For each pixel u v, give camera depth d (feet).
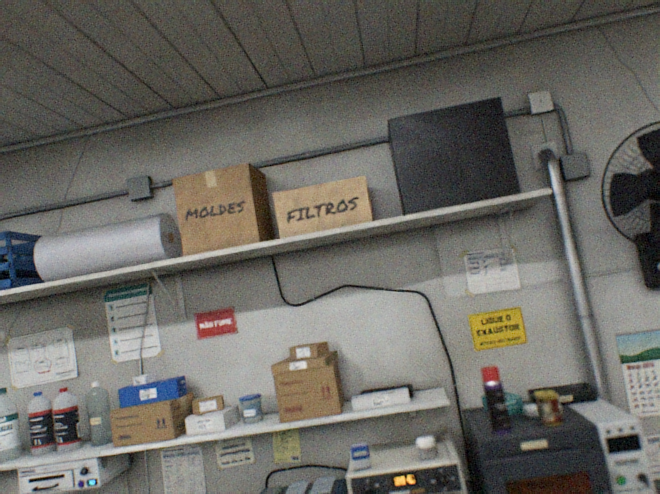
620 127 6.818
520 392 6.699
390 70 7.248
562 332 6.697
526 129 6.960
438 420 6.791
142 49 5.800
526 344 6.738
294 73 7.023
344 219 6.296
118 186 7.592
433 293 6.931
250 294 7.227
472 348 6.814
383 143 7.176
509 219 6.891
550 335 6.711
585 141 6.856
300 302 7.134
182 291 7.334
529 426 5.390
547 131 6.925
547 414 5.291
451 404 6.788
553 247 6.794
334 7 5.621
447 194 6.257
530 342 6.734
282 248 6.704
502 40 7.013
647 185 5.861
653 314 6.584
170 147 7.545
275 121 7.387
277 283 7.194
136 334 7.374
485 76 7.083
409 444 6.434
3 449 6.862
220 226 6.499
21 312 7.613
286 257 7.208
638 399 6.518
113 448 6.487
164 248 6.698
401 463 5.774
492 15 6.371
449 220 6.768
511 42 7.031
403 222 6.189
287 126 7.360
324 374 6.269
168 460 7.165
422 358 6.879
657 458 6.437
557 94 6.949
